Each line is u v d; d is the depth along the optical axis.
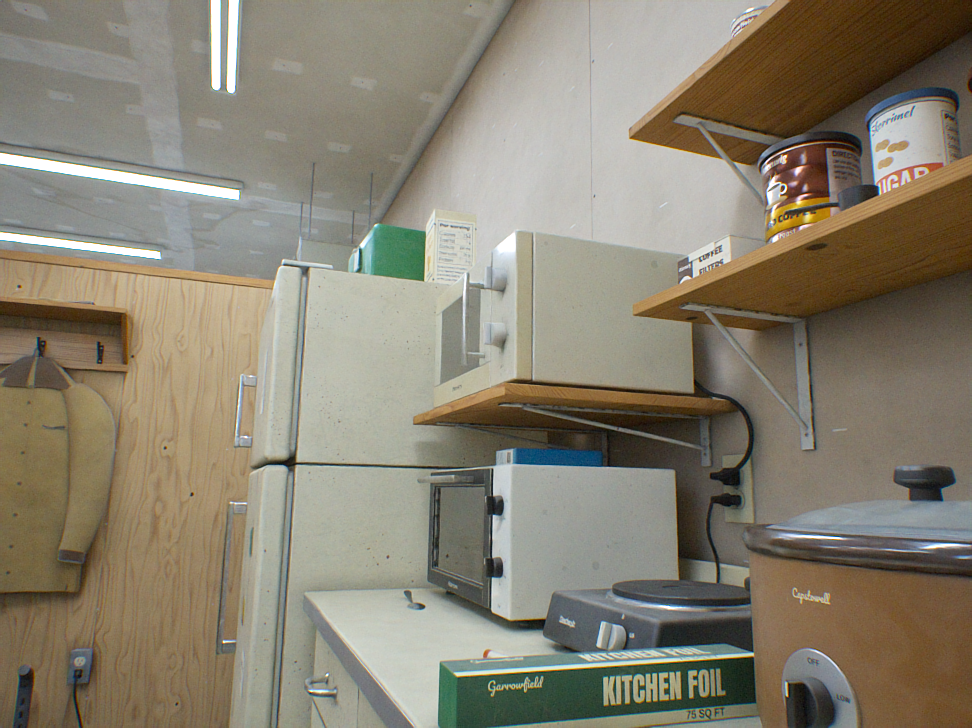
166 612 2.694
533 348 1.136
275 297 1.560
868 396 0.969
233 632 2.764
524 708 0.592
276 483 1.473
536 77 2.202
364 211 4.308
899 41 0.892
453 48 2.712
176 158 3.658
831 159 0.884
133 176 3.738
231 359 2.935
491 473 1.159
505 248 1.201
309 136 3.407
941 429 0.867
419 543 1.558
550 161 2.047
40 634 2.541
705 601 0.827
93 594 2.620
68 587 2.548
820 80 0.978
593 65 1.839
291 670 1.422
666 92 1.504
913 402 0.905
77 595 2.602
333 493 1.510
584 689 0.612
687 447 1.336
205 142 3.486
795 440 1.086
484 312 1.275
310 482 1.498
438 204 3.177
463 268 1.825
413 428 1.597
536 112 2.179
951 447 0.853
